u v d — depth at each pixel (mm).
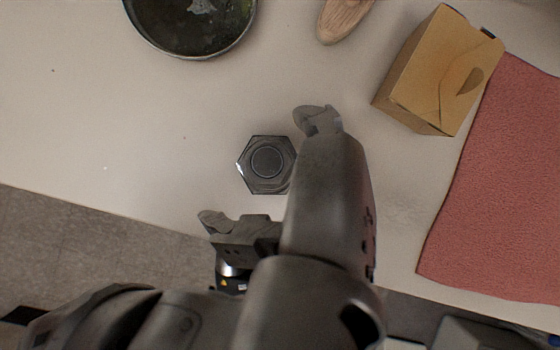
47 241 1191
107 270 1230
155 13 294
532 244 379
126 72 307
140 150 318
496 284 379
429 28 269
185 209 331
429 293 376
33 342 117
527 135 359
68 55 299
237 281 544
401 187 354
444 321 1406
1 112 299
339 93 332
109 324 100
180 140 321
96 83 305
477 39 277
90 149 312
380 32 329
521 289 384
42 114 303
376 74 334
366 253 101
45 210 1175
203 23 307
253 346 65
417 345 1387
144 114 314
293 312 69
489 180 361
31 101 301
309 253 91
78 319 117
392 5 326
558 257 385
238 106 323
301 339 63
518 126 356
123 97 309
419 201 359
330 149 118
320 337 64
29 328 131
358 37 327
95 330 103
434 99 279
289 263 84
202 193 330
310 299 72
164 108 315
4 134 302
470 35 275
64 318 116
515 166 362
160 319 87
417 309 1406
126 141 315
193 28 305
